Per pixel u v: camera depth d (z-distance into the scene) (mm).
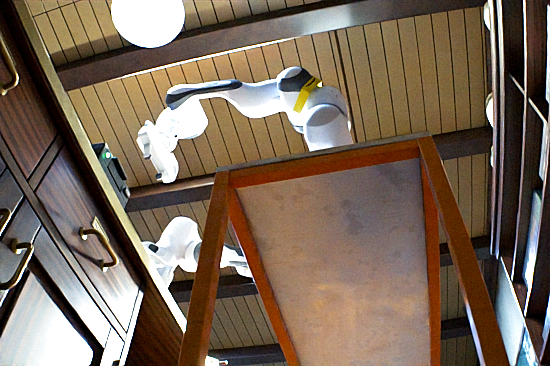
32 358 670
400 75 2994
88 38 2919
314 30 2726
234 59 2981
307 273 1096
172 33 2244
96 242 921
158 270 1480
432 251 1010
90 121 3270
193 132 1724
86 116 3248
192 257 1570
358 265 1076
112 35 2906
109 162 1053
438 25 2789
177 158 3422
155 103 3176
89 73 2923
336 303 1154
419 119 3166
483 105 3080
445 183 769
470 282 610
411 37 2844
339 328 1211
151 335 1203
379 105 3123
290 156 927
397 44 2877
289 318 1193
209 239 797
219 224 821
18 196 715
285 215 1000
